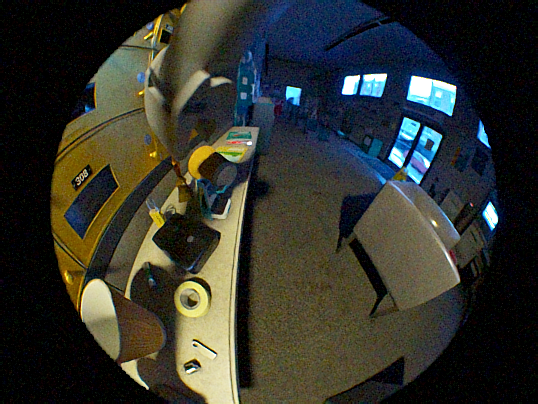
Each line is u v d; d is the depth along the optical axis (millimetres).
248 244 1001
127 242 146
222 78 64
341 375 282
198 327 120
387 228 557
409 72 1143
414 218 400
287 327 589
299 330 576
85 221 76
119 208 131
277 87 7059
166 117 69
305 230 1167
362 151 4121
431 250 294
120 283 102
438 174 1593
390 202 534
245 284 774
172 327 105
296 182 1716
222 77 65
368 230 691
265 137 1999
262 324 593
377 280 824
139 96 104
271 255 958
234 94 90
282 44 3189
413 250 393
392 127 2962
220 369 76
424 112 1390
